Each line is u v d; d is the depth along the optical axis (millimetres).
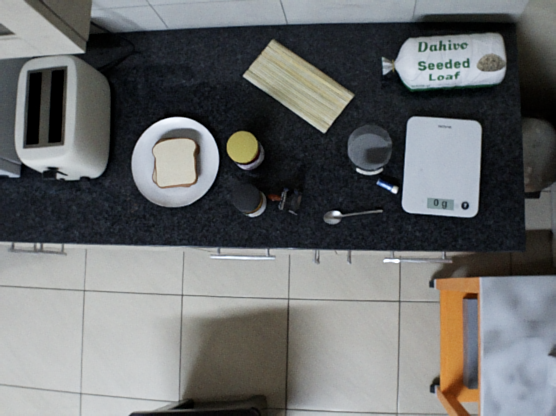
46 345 2339
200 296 2276
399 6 1334
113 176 1471
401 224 1358
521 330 1265
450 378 1900
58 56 1327
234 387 2213
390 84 1402
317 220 1386
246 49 1464
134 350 2285
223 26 1480
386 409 2125
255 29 1468
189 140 1422
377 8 1350
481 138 1356
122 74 1504
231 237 1410
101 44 1524
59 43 865
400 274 2184
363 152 1377
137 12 1401
